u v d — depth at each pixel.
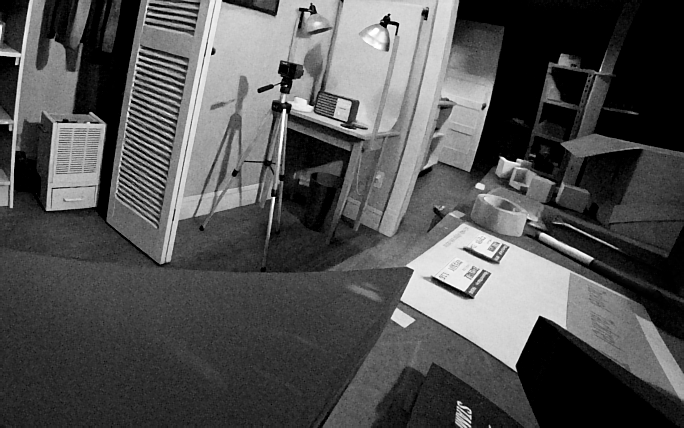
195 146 2.221
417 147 2.376
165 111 1.738
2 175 1.922
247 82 2.385
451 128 4.897
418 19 2.378
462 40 4.842
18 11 1.888
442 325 0.337
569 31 4.896
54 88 2.402
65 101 2.473
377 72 2.586
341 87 2.786
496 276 0.443
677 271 0.541
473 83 4.701
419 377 0.265
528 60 6.236
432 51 2.334
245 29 2.269
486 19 6.199
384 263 2.077
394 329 0.330
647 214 0.548
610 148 0.732
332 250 2.179
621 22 2.611
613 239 0.661
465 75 4.785
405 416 0.228
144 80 1.849
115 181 1.961
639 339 0.371
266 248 1.857
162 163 1.749
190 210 2.295
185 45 1.657
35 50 2.261
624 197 0.697
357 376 0.264
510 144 6.428
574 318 0.373
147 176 1.806
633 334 0.376
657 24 3.735
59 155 1.940
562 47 5.761
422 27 2.405
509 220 0.593
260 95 2.496
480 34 4.640
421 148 2.372
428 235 0.574
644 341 0.371
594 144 0.815
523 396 0.264
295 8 2.532
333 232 2.226
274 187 1.899
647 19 3.611
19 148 2.320
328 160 2.885
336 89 2.816
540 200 0.838
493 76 4.475
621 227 0.700
